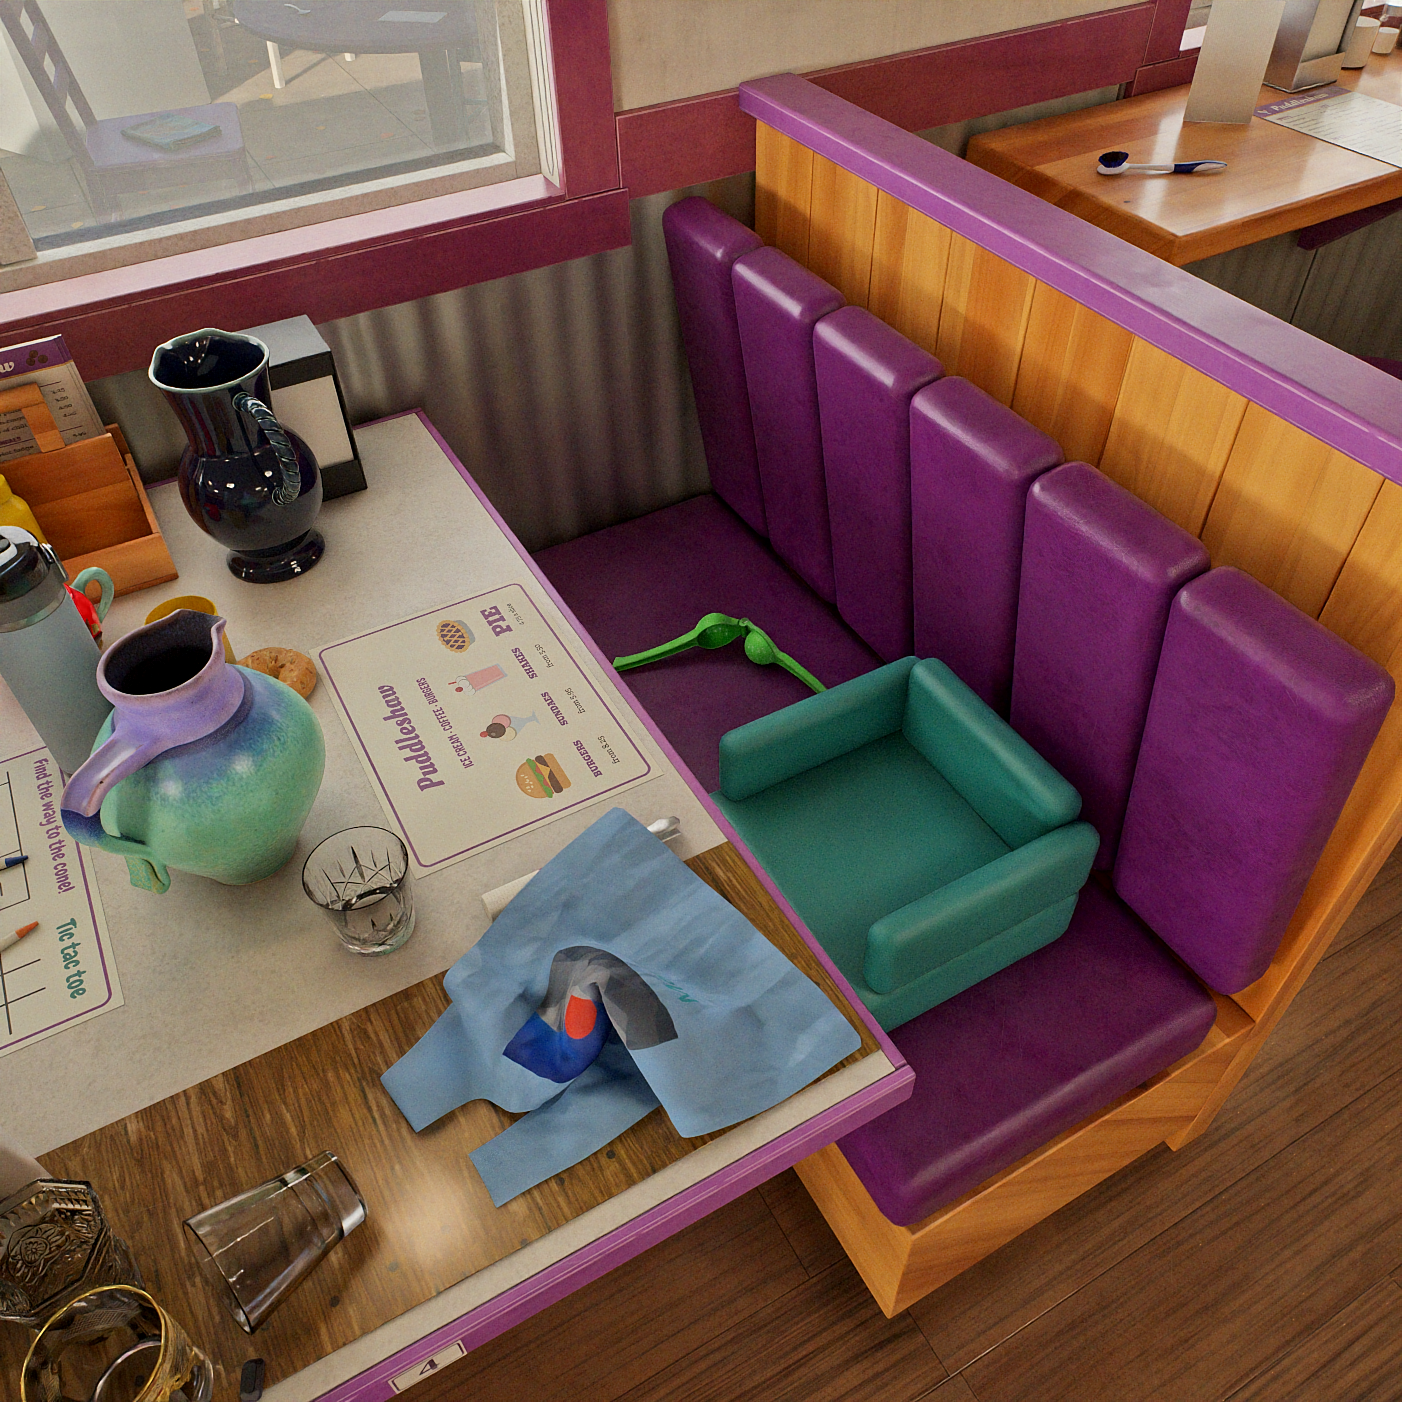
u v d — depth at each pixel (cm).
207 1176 83.7
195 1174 83.8
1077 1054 120.5
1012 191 126.1
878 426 130.2
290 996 94.3
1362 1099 163.7
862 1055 89.3
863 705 132.8
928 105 170.2
